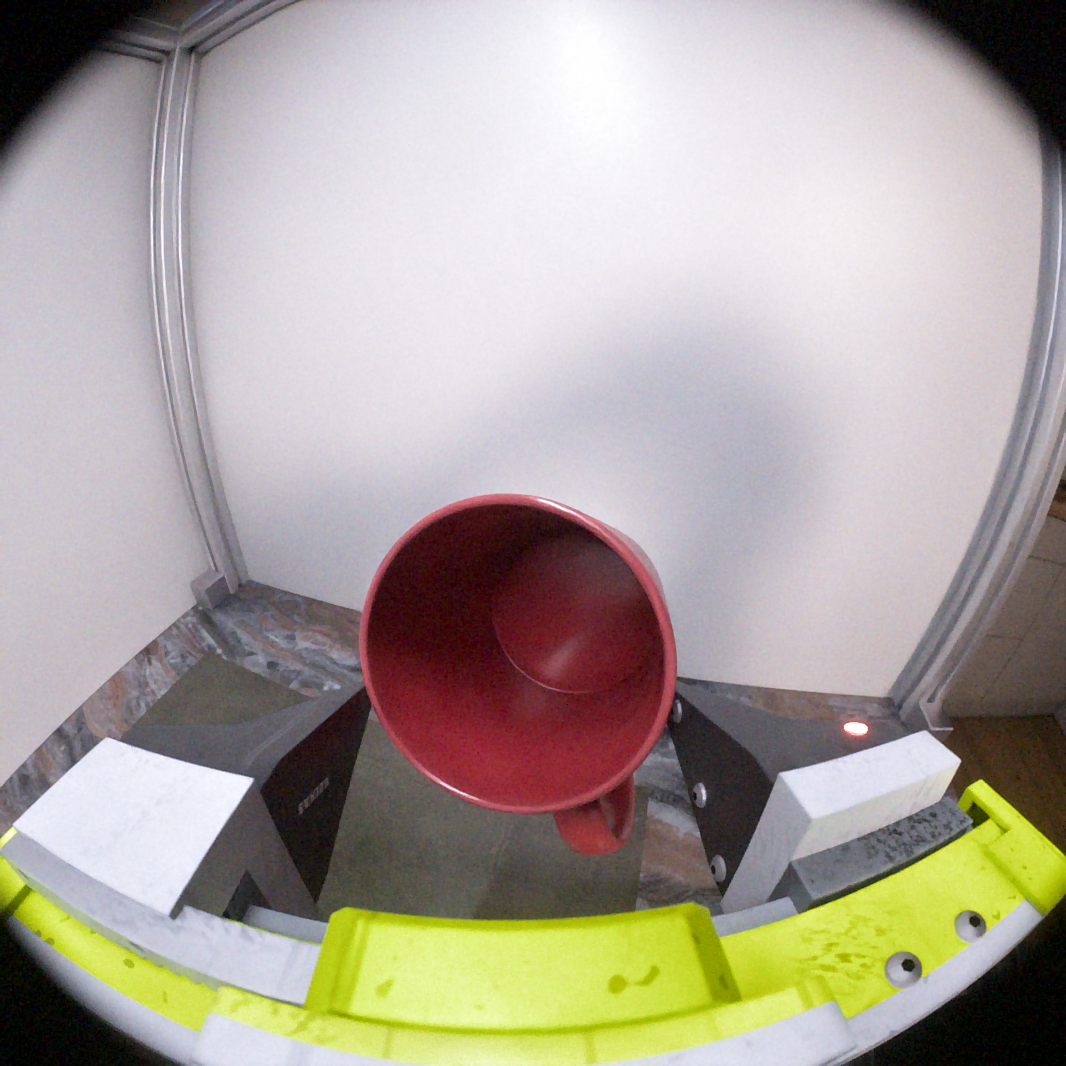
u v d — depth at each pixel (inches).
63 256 8.53
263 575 21.39
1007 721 38.87
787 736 2.77
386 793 12.20
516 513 4.91
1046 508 8.45
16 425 8.74
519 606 7.70
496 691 6.52
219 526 19.61
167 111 8.82
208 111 10.03
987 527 10.71
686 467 13.37
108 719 12.12
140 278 12.53
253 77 9.19
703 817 3.19
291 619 19.42
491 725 5.57
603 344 12.28
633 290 11.31
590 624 7.35
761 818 2.33
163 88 8.30
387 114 9.83
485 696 6.18
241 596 20.60
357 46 8.47
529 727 5.84
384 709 4.30
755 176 8.74
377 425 15.40
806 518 13.00
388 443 15.64
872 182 7.63
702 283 10.70
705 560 14.67
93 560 13.18
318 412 15.76
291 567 20.35
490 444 14.69
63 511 11.48
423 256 12.13
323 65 8.92
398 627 4.91
